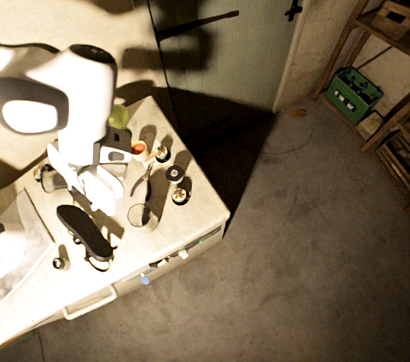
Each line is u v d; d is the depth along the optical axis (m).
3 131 0.636
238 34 0.912
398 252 1.307
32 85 0.198
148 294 1.335
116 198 0.368
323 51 1.371
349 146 1.684
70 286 0.574
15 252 0.569
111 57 0.249
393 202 1.464
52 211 0.676
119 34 0.635
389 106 1.516
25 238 0.618
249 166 1.654
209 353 1.159
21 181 0.732
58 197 0.695
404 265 1.266
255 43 1.016
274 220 1.489
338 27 1.189
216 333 1.216
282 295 1.288
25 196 0.688
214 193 0.675
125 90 0.876
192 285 1.351
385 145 1.390
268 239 1.441
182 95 1.100
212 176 1.637
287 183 1.587
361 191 1.524
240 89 1.313
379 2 1.181
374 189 1.521
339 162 1.630
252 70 1.207
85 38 0.575
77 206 0.679
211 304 1.297
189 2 0.655
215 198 0.668
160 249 0.617
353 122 1.634
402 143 1.482
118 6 0.544
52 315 0.666
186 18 0.715
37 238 0.622
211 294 1.323
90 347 1.174
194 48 0.873
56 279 0.582
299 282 1.312
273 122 1.800
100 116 0.279
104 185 0.348
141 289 1.349
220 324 1.240
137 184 0.686
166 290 1.343
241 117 1.617
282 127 1.777
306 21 1.012
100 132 0.305
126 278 0.601
